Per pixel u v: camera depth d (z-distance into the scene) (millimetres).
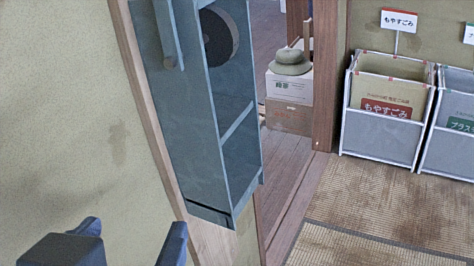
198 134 457
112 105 422
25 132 309
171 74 412
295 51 1954
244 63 500
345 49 1837
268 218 1659
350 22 1804
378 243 1454
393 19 1662
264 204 1735
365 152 1867
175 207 587
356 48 1902
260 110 2339
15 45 277
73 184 383
